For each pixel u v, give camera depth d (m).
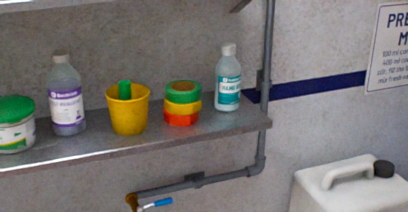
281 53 1.296
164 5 1.124
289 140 1.433
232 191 1.435
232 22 1.206
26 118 0.971
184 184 1.312
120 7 1.089
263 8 1.220
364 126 1.524
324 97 1.414
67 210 1.259
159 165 1.304
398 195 1.308
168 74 1.202
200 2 1.153
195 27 1.176
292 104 1.381
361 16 1.341
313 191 1.334
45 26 1.046
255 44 1.256
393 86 1.491
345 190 1.328
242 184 1.438
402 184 1.352
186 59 1.203
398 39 1.419
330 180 1.315
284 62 1.311
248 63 1.272
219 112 1.155
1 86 1.065
